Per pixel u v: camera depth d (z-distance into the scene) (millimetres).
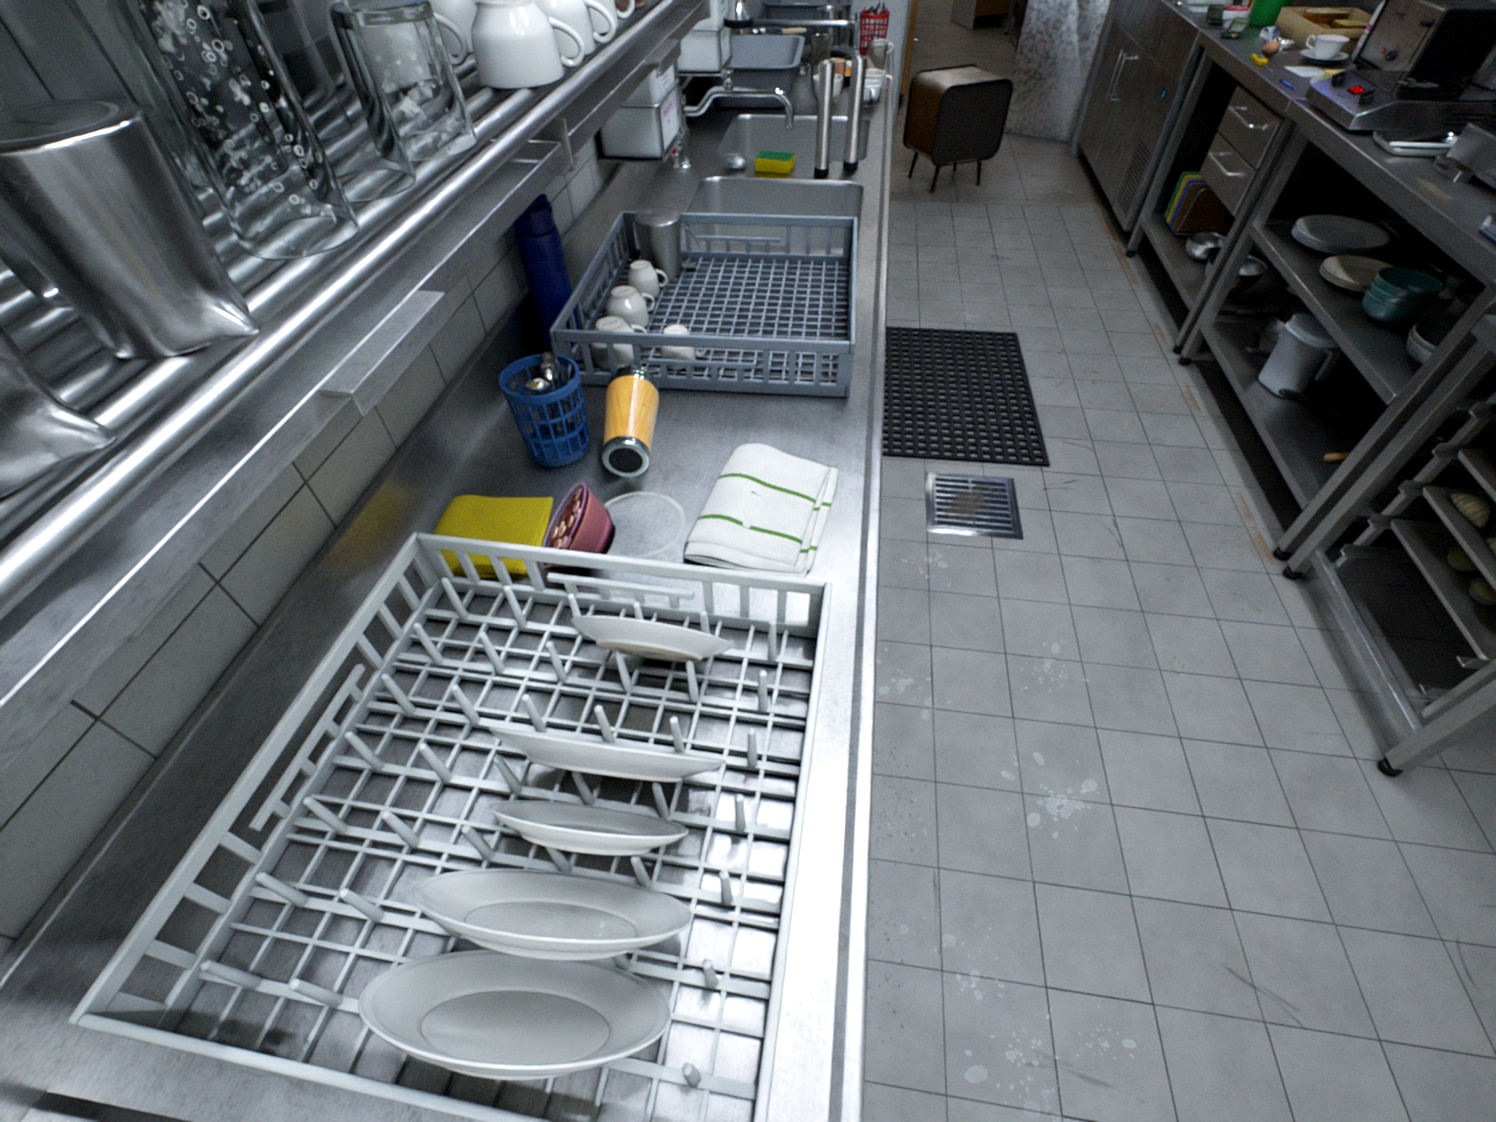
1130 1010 1299
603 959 576
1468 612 1524
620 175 1586
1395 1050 1250
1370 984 1320
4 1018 499
